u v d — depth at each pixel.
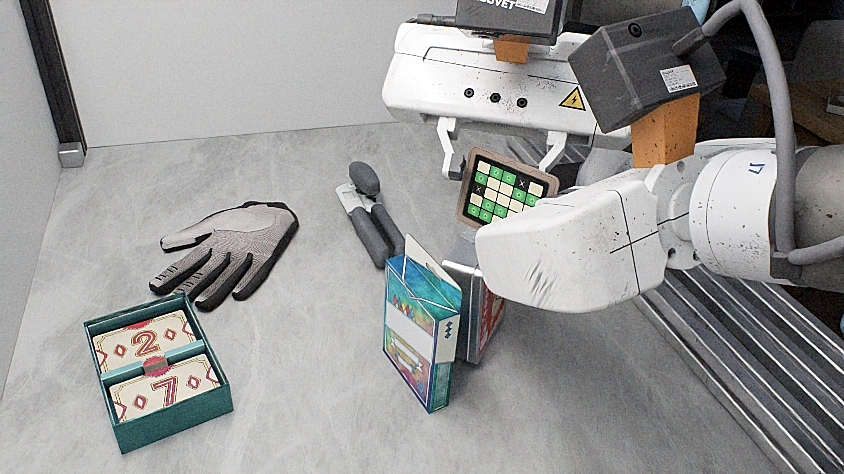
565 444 0.580
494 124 0.518
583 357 0.672
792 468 0.554
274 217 0.803
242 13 0.933
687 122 0.329
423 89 0.504
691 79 0.320
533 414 0.606
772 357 0.632
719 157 0.305
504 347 0.677
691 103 0.326
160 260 0.763
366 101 1.075
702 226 0.297
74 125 0.921
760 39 0.263
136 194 0.877
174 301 0.661
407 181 0.949
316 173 0.953
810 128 1.483
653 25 0.321
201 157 0.972
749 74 3.437
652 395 0.634
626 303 0.749
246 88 0.999
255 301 0.713
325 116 1.068
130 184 0.897
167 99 0.971
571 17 0.602
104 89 0.934
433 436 0.579
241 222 0.792
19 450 0.540
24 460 0.533
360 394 0.614
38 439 0.550
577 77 0.334
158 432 0.552
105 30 0.889
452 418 0.597
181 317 0.661
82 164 0.928
